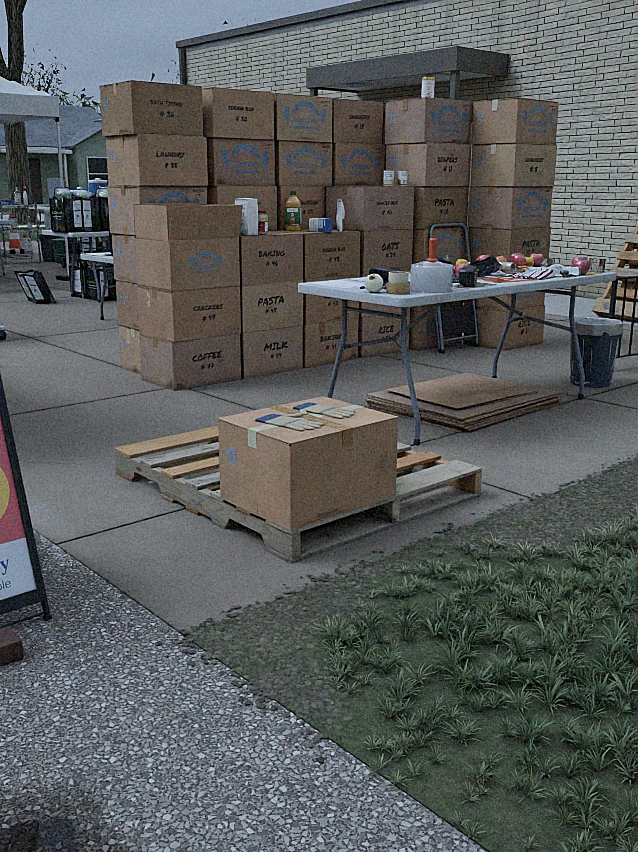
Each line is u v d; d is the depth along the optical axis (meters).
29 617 2.471
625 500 3.460
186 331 5.243
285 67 13.134
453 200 6.495
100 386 5.393
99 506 3.390
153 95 5.252
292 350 5.837
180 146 5.433
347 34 12.043
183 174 5.489
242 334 6.039
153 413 4.763
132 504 3.412
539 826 1.701
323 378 5.634
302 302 5.803
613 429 4.479
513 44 10.077
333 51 12.306
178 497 3.389
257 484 2.943
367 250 6.099
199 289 5.244
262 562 2.893
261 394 5.201
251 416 3.080
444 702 2.107
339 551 2.981
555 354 6.455
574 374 5.461
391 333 6.441
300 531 2.877
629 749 1.897
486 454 4.058
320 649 2.345
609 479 3.700
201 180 5.586
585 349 5.348
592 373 5.373
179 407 4.893
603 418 4.689
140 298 5.406
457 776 1.844
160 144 5.338
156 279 5.223
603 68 9.059
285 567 2.855
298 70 12.927
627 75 8.819
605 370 5.370
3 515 2.438
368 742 1.955
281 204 6.053
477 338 6.716
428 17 10.935
